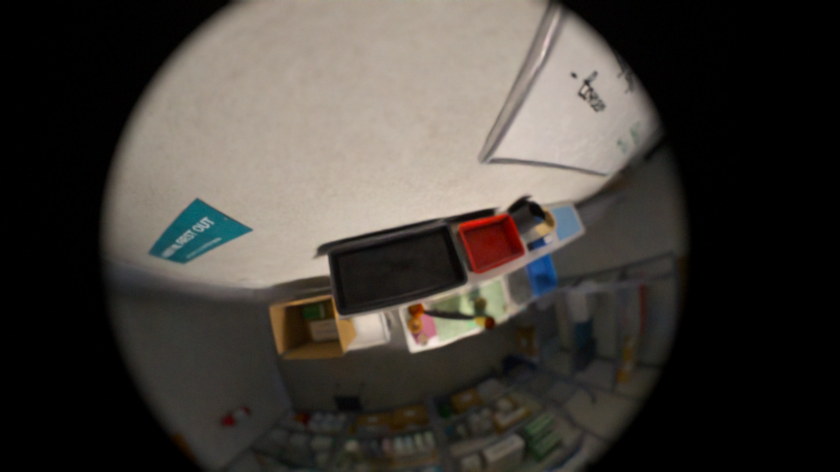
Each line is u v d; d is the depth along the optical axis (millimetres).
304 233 284
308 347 680
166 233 86
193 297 546
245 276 435
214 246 191
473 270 338
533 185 294
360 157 154
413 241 406
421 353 1459
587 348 484
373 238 359
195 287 402
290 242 302
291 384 1271
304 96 72
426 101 101
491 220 383
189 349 394
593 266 644
